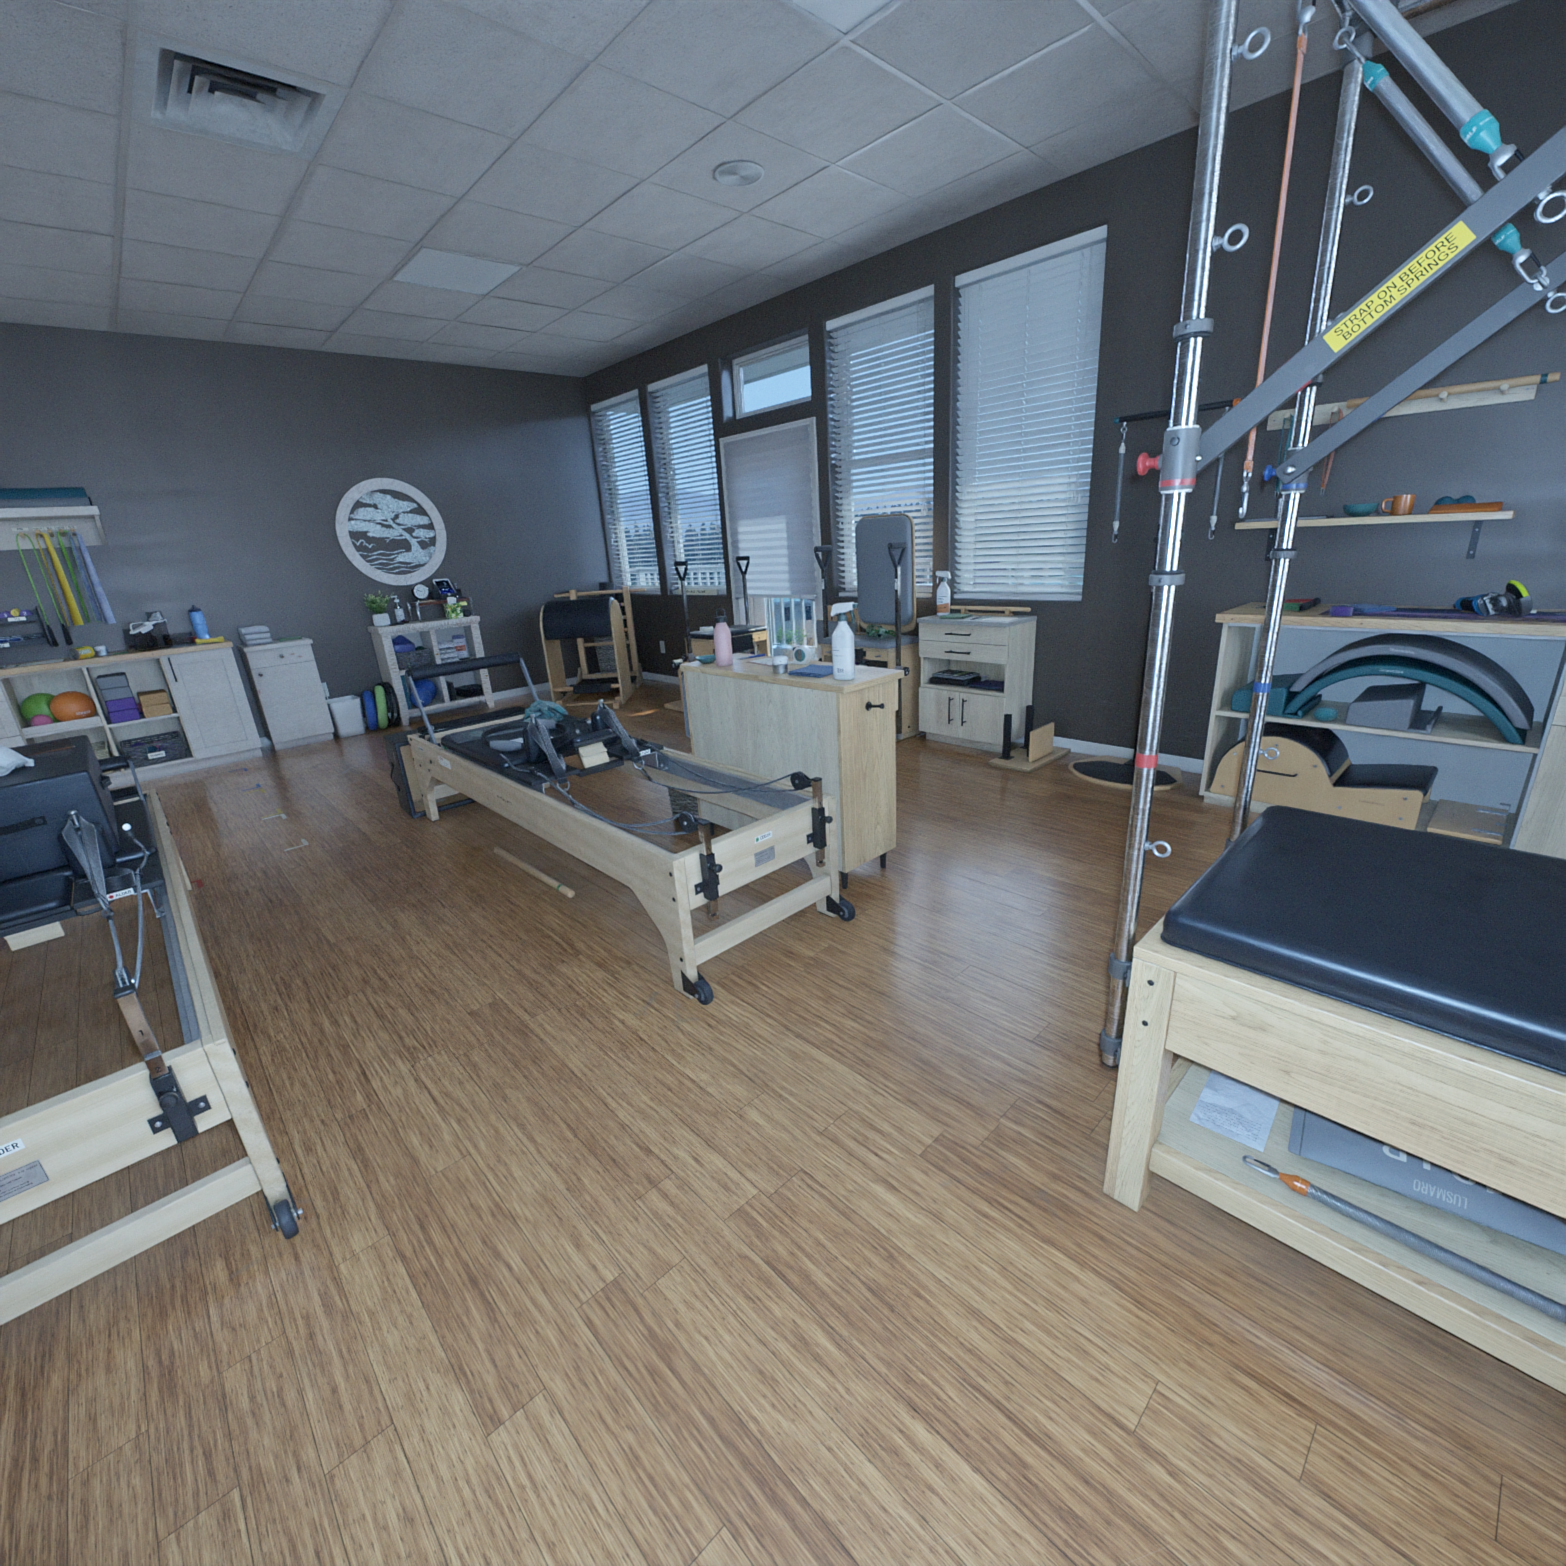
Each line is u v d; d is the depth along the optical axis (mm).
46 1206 1529
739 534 5713
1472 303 2547
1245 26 2369
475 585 6441
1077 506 3829
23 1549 968
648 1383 1142
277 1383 1168
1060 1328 1183
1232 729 3387
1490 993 942
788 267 4341
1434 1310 1044
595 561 7197
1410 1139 997
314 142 2697
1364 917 1139
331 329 4870
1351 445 2906
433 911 2753
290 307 4399
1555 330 2421
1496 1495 932
